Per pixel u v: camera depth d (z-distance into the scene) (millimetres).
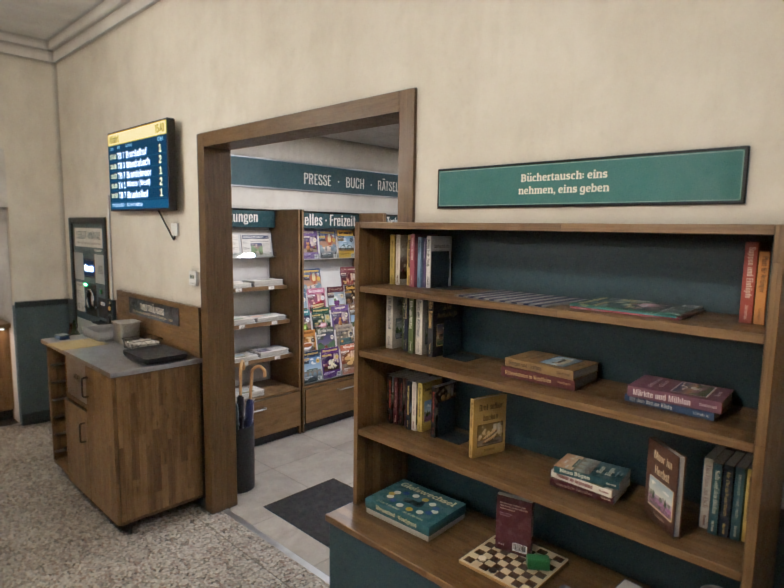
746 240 1434
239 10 2949
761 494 1206
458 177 2043
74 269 5059
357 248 2019
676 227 1282
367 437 2065
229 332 3526
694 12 1488
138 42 3808
